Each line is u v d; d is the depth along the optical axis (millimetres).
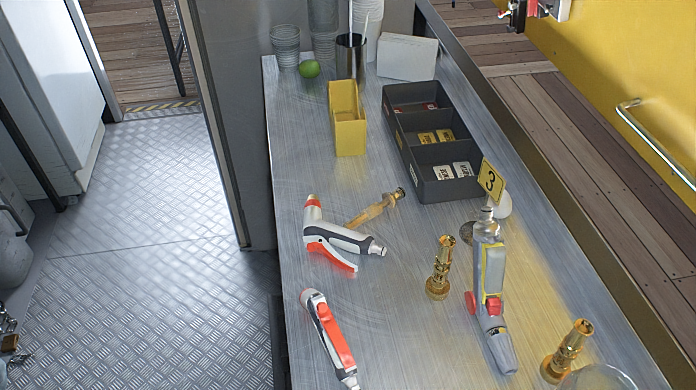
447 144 933
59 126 1910
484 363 662
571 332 575
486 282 663
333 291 751
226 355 1631
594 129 2527
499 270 654
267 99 1143
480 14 3564
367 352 677
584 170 2302
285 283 763
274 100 1140
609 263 708
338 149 972
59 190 2129
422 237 829
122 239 2010
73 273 1883
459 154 958
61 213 2124
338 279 767
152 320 1730
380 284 760
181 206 2148
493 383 641
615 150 2399
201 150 2432
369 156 986
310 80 1203
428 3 1391
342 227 814
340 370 624
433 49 1113
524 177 877
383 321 712
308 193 910
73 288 1832
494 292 671
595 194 2173
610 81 896
